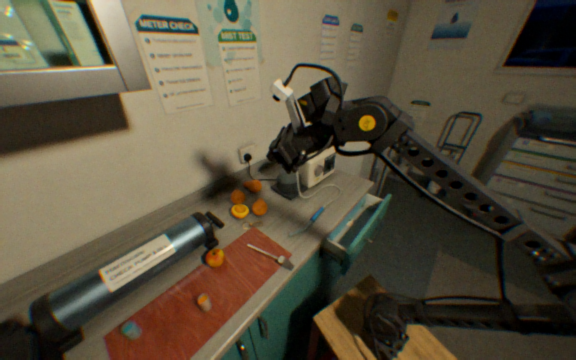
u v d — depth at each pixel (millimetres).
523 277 1555
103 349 493
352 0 1326
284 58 1068
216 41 779
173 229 656
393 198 2406
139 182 755
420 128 2443
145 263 574
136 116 675
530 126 1643
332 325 673
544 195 1610
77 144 593
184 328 527
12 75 291
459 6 1834
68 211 632
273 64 1028
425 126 2400
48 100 324
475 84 1977
